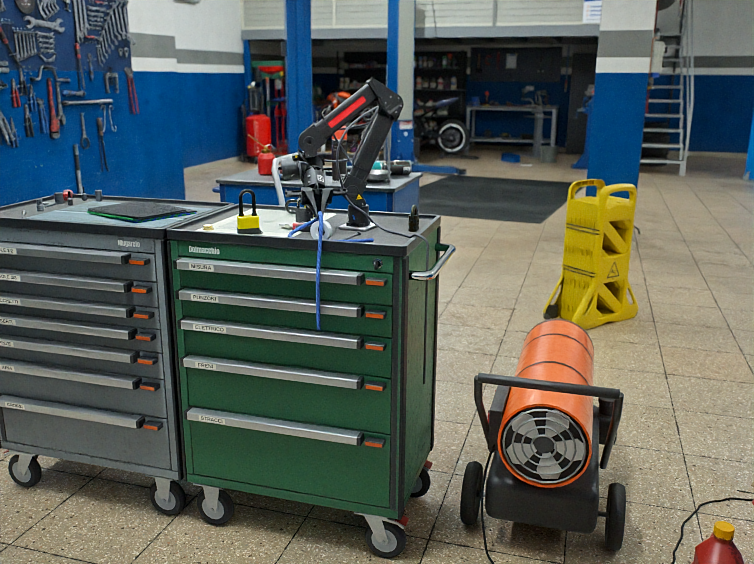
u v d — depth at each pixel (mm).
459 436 2877
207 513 2301
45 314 2250
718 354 3736
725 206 7984
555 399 1982
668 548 2200
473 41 13510
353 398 2011
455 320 4238
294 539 2236
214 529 2283
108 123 5887
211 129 11027
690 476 2596
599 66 5682
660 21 12597
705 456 2733
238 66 11683
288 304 1955
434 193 8753
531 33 10419
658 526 2308
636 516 2359
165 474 2276
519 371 2301
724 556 1785
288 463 2130
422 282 2102
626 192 5865
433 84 13627
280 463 2138
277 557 2152
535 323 4192
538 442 1995
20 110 4977
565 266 4197
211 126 11020
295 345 2021
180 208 2369
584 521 2071
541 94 12718
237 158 11881
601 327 4130
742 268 5410
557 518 2093
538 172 10722
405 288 1881
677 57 12601
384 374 1964
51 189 5327
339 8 11131
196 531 2273
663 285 4963
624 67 5633
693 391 3297
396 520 2097
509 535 2259
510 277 5144
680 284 4988
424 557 2155
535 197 8495
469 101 13880
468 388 3319
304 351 2017
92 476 2581
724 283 5017
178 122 6907
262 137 11492
